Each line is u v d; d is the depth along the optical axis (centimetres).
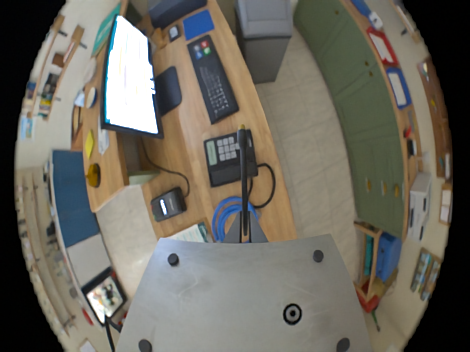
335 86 105.9
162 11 48.5
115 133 35.9
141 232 149.2
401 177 48.8
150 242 148.7
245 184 12.0
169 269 5.9
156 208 58.7
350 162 126.5
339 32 65.6
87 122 37.3
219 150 57.5
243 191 12.0
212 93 58.8
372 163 84.2
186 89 61.8
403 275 47.7
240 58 59.2
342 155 127.3
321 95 126.1
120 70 30.0
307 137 130.0
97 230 147.9
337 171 128.7
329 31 75.8
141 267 152.7
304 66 125.8
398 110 40.5
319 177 130.9
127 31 31.6
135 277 155.4
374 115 68.1
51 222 61.2
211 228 63.9
